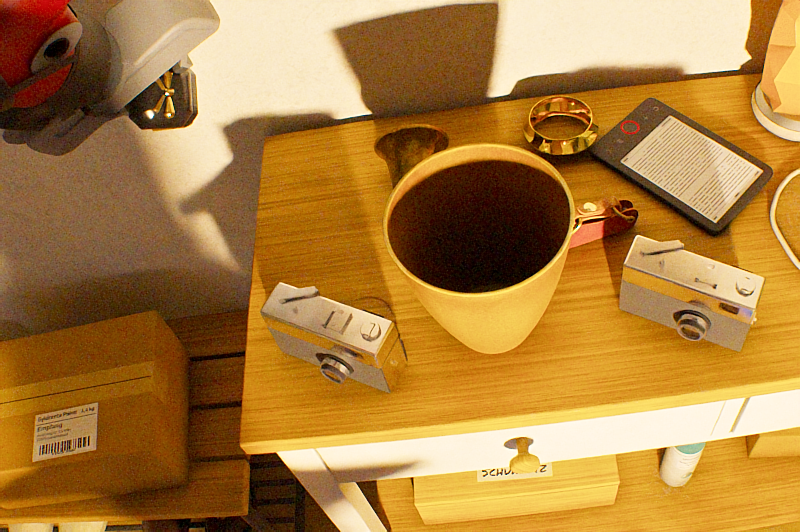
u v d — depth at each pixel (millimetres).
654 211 778
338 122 931
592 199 799
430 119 897
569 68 873
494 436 758
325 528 1476
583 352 707
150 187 1008
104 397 1024
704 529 1142
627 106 863
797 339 676
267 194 874
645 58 862
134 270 1157
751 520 1135
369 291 780
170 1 594
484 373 712
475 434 752
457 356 725
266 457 1577
